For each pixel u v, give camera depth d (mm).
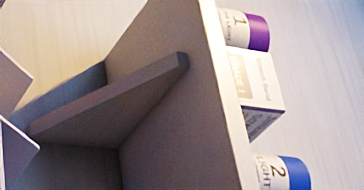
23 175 903
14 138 729
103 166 960
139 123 939
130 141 953
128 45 988
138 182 924
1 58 749
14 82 787
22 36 1004
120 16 1101
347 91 1247
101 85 1023
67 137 938
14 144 738
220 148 785
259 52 900
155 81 867
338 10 1346
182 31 876
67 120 905
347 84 1256
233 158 764
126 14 1109
